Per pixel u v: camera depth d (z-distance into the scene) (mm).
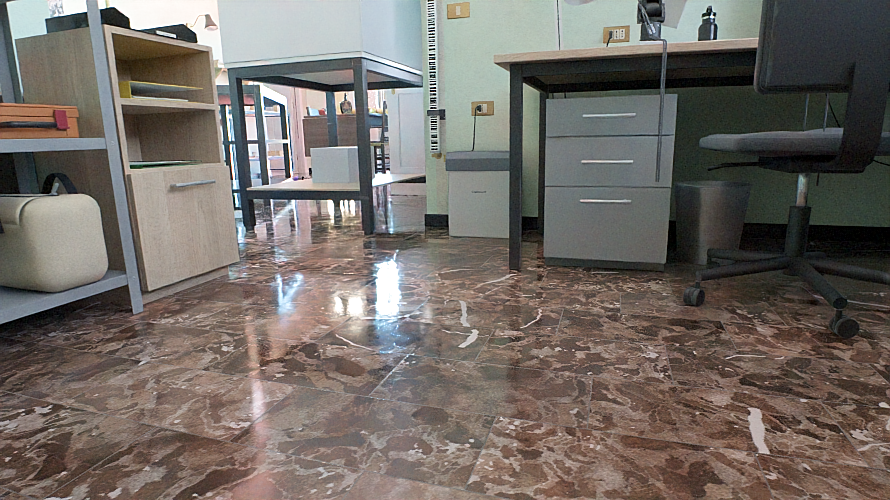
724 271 1394
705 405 887
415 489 692
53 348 1200
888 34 1034
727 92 2218
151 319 1394
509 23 2443
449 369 1056
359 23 2338
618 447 775
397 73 2800
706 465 725
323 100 7874
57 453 781
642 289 1570
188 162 1808
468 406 907
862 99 1061
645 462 737
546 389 962
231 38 2554
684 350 1118
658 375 1005
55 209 1197
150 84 1499
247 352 1161
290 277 1803
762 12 1111
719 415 854
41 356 1154
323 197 2610
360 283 1708
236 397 955
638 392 941
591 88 2290
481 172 2380
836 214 2184
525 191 2595
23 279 1216
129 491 693
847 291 1497
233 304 1512
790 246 1396
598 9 2308
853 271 1332
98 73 1298
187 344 1214
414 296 1554
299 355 1140
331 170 2908
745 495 660
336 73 2947
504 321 1325
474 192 2412
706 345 1141
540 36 2412
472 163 2380
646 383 974
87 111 1408
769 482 683
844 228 2175
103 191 1453
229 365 1094
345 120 5185
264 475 727
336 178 2909
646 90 2319
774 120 2183
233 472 734
